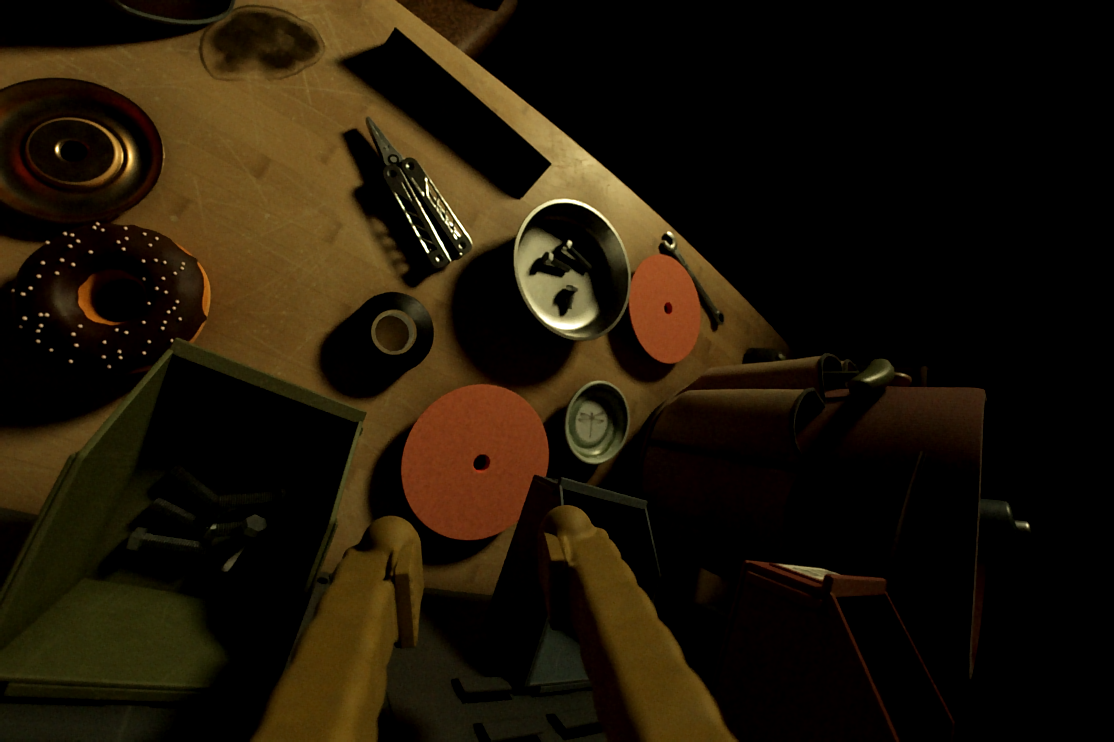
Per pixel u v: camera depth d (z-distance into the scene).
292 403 0.216
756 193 2.672
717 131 1.196
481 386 0.352
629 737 0.069
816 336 2.411
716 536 0.353
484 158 0.379
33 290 0.168
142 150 0.223
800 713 0.114
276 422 0.210
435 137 0.356
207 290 0.231
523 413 0.376
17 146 0.182
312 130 0.292
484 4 0.704
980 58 2.070
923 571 0.210
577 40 1.732
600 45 1.824
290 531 0.209
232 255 0.258
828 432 0.300
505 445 0.363
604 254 0.450
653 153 1.999
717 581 0.592
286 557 0.206
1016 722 0.348
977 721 0.331
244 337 0.262
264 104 0.270
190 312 0.218
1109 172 2.793
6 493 0.178
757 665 0.132
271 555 0.202
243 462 0.198
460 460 0.337
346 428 0.233
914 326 2.055
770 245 2.738
